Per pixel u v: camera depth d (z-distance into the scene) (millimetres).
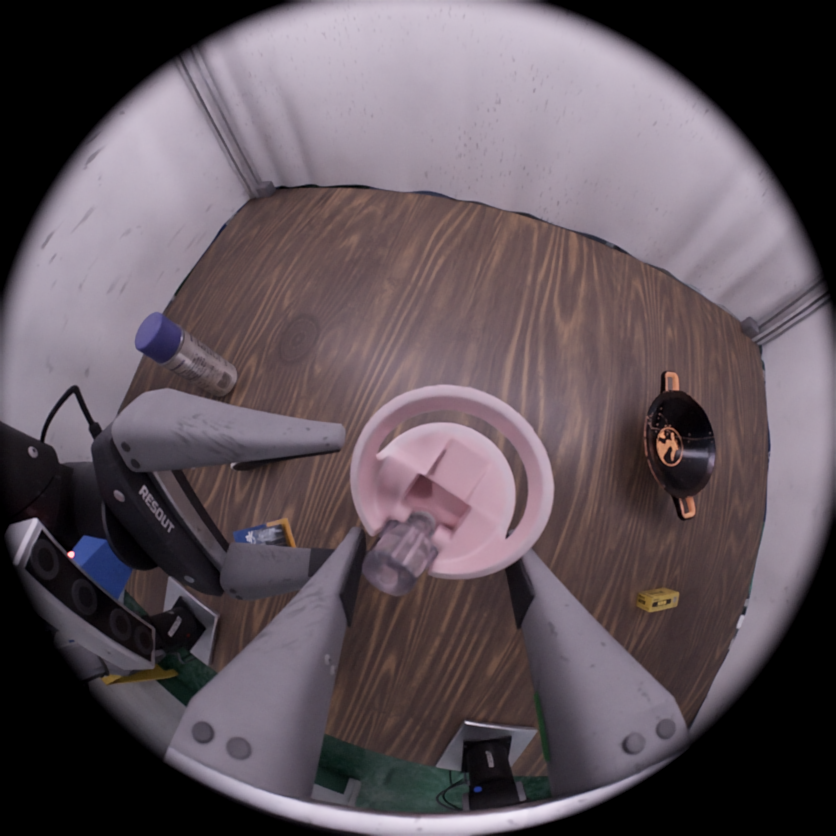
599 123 277
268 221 594
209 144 421
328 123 430
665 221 378
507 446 417
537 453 70
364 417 441
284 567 132
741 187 211
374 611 365
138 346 281
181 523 107
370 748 289
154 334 283
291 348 483
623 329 455
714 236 334
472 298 485
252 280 538
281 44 228
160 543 95
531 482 75
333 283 514
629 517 372
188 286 562
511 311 474
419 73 296
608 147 311
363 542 95
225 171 515
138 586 378
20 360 210
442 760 267
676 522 359
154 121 260
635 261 498
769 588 240
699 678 254
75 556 64
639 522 368
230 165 516
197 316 529
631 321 459
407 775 818
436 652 342
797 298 260
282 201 615
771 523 303
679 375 424
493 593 362
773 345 380
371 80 317
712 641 276
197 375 383
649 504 373
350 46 246
